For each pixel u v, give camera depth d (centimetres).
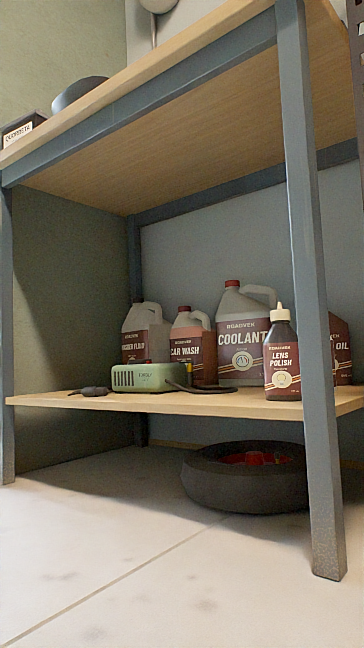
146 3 151.7
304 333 59.3
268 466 80.5
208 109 91.7
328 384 58.2
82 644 45.3
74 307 137.6
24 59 131.4
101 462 127.8
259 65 78.6
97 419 140.8
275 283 123.8
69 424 132.1
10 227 115.5
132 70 80.5
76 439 133.6
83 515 83.8
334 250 113.4
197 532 73.2
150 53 77.6
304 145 60.4
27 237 126.6
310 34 71.5
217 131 100.8
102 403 86.5
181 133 101.0
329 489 56.2
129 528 76.2
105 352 146.1
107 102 87.6
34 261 127.7
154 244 154.6
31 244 127.5
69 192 132.6
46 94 136.6
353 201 110.8
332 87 86.1
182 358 124.2
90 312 142.6
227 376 111.7
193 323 124.3
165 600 52.9
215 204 138.3
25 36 132.4
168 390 99.9
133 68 80.3
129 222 154.6
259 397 79.0
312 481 57.7
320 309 58.4
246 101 89.5
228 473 80.0
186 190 135.2
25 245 125.9
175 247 148.3
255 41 66.7
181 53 74.6
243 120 96.6
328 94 88.4
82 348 138.6
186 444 141.8
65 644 45.4
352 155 106.5
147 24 161.5
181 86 76.0
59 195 134.6
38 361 125.7
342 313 111.4
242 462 99.6
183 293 145.2
